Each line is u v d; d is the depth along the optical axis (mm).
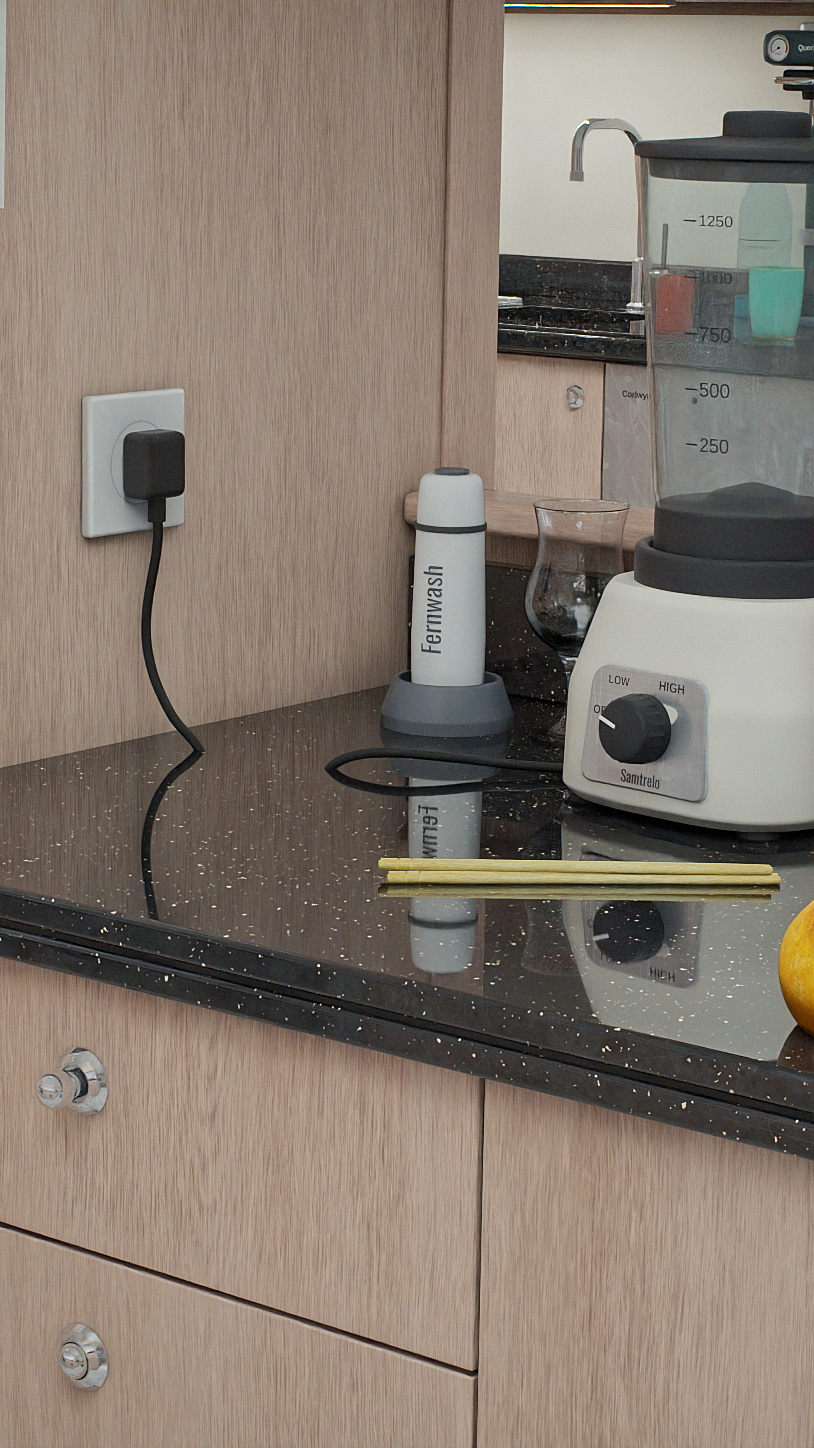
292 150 2098
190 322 2046
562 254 5571
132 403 2002
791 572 1809
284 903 1661
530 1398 1535
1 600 1950
